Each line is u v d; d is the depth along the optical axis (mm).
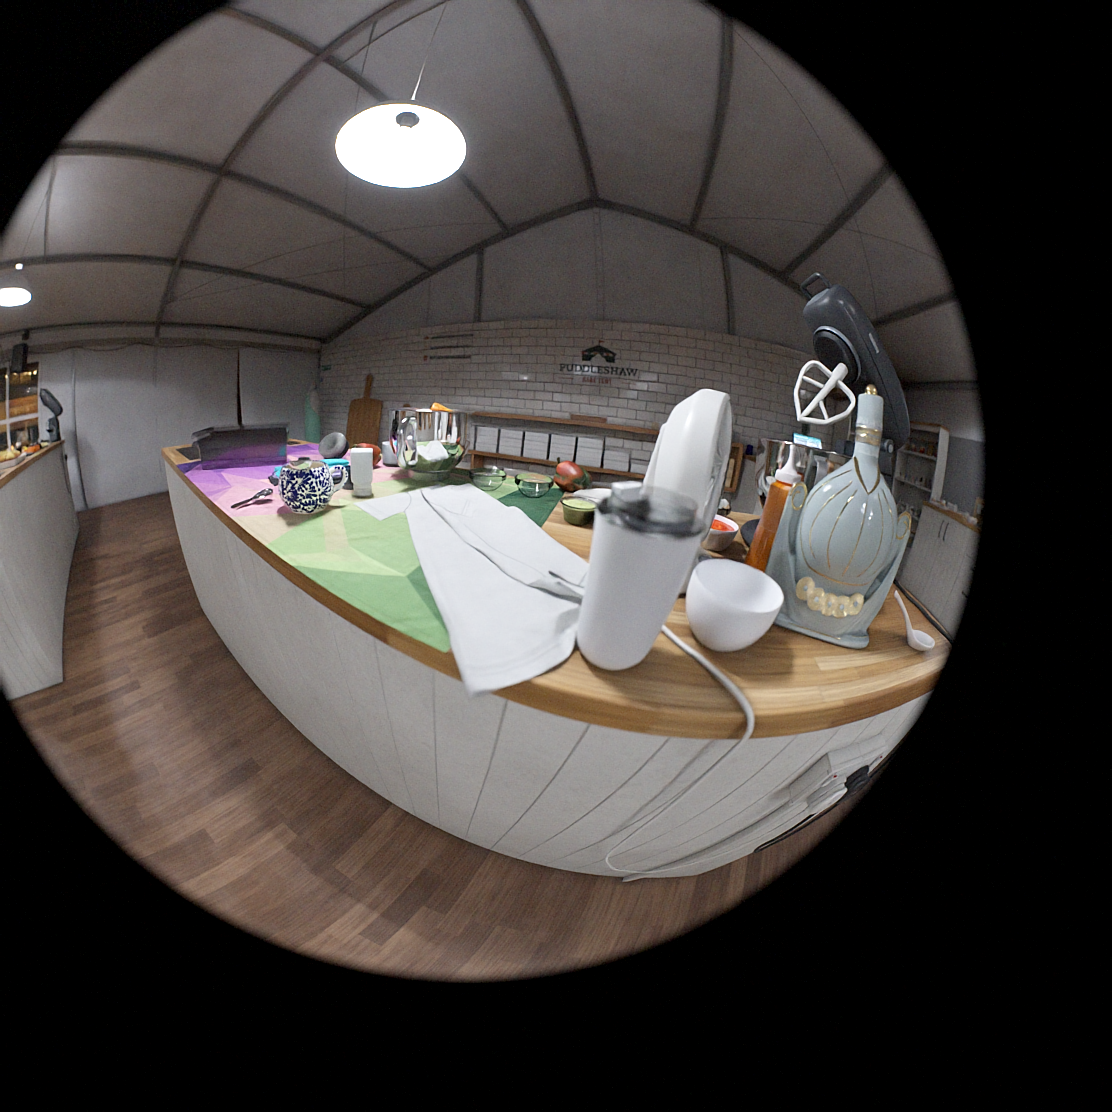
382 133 553
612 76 706
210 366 3048
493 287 3330
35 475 486
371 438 4155
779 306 1796
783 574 199
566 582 303
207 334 2874
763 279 1819
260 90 547
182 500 781
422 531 454
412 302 3896
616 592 177
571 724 194
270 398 4030
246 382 3598
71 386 1282
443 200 2350
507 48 655
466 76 914
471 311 3522
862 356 179
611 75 700
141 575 1168
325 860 243
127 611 840
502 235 3110
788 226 1030
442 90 1029
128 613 833
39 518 476
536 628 235
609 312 2784
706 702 137
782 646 157
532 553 378
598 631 191
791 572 189
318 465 536
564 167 1997
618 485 210
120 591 938
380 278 3538
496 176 2099
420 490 663
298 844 267
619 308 2724
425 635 240
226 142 817
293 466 436
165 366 2447
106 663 476
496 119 1372
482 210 2625
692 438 251
